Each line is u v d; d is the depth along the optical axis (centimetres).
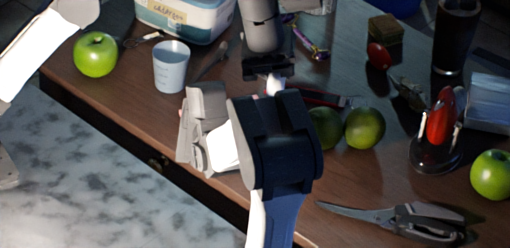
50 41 206.3
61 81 244.3
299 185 172.0
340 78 249.0
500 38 392.6
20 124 229.2
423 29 393.4
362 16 263.7
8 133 227.3
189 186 239.7
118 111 238.1
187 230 213.3
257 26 202.0
